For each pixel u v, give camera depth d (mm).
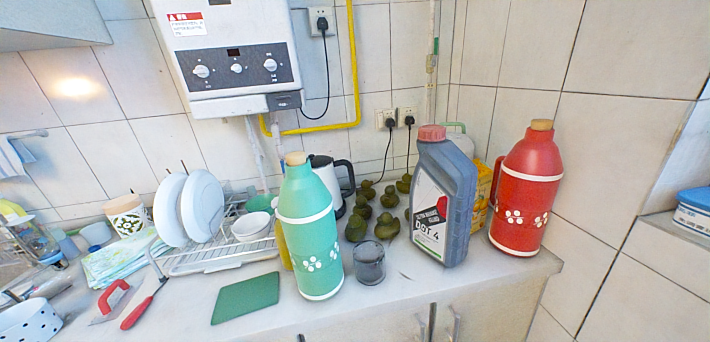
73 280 664
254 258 655
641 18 379
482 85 766
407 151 1044
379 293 537
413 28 848
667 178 391
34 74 714
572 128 509
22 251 757
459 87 894
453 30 876
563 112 523
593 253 503
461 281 547
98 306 534
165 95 796
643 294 429
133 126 816
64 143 801
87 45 697
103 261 668
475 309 621
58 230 721
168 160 882
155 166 882
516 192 537
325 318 501
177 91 799
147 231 787
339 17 794
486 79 744
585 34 459
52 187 849
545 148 492
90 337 502
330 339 564
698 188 390
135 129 821
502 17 648
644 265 422
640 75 390
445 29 868
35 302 523
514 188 538
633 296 444
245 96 708
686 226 375
